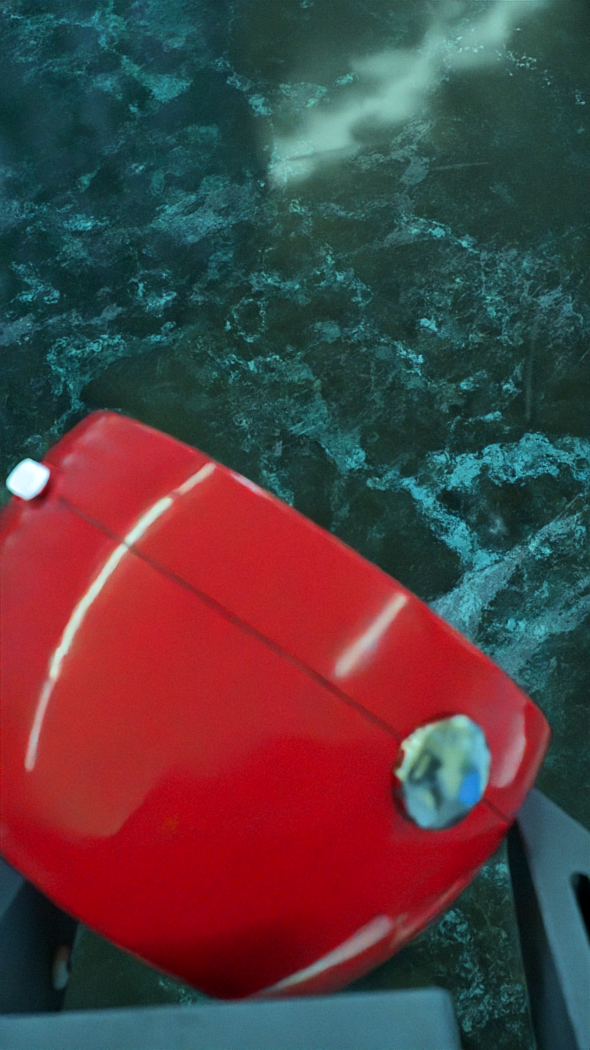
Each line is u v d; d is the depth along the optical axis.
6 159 0.631
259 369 0.559
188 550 0.111
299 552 0.111
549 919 0.124
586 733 0.467
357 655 0.109
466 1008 0.420
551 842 0.135
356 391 0.551
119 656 0.109
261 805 0.107
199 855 0.108
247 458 0.535
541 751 0.133
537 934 0.131
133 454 0.122
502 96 0.641
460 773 0.114
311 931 0.114
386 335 0.566
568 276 0.579
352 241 0.595
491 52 0.658
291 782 0.108
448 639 0.115
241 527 0.112
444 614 0.494
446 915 0.436
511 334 0.563
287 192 0.613
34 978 0.128
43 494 0.132
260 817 0.108
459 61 0.655
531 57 0.655
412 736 0.111
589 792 0.456
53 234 0.604
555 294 0.574
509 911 0.436
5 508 0.137
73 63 0.666
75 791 0.110
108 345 0.569
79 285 0.587
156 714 0.107
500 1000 0.421
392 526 0.515
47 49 0.672
